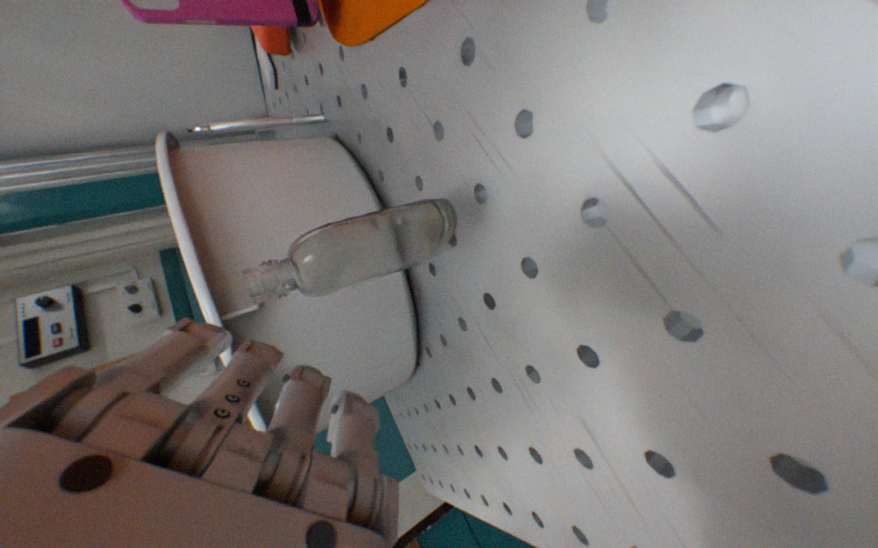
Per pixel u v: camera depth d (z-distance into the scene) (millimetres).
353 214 297
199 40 589
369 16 230
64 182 614
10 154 586
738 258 98
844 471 92
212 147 316
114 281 1064
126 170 654
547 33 126
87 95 569
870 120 71
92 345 964
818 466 97
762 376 102
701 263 106
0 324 929
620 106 112
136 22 528
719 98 99
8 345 911
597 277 141
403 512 970
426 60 194
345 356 293
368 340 302
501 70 150
